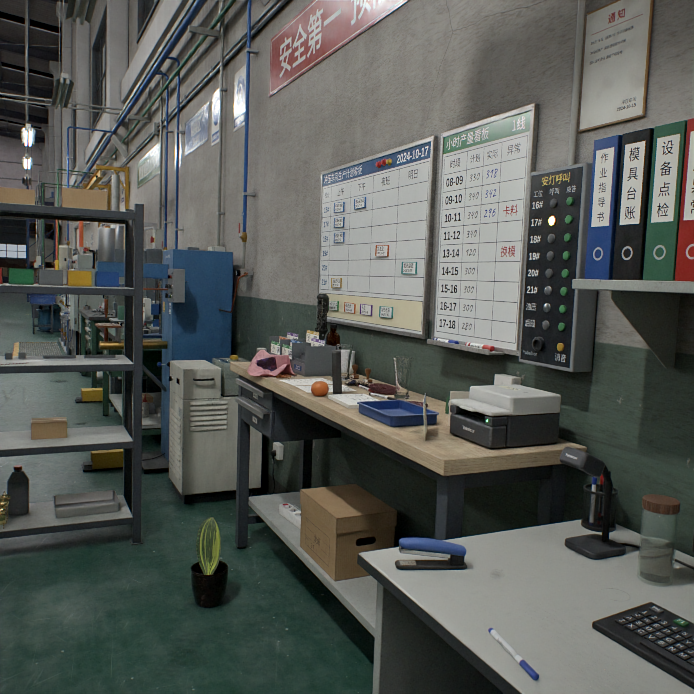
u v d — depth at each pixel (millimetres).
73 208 3138
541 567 1458
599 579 1409
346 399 2360
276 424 2920
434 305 2503
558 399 1838
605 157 1465
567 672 1064
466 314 2329
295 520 3042
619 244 1432
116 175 9063
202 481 4038
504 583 1373
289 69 3887
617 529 1706
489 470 1708
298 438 2969
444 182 2444
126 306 3605
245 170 4465
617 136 1434
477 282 2271
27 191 3187
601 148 1475
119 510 3478
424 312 2566
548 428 1834
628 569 1464
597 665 1087
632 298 1524
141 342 3325
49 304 14078
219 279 4729
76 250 13516
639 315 1538
